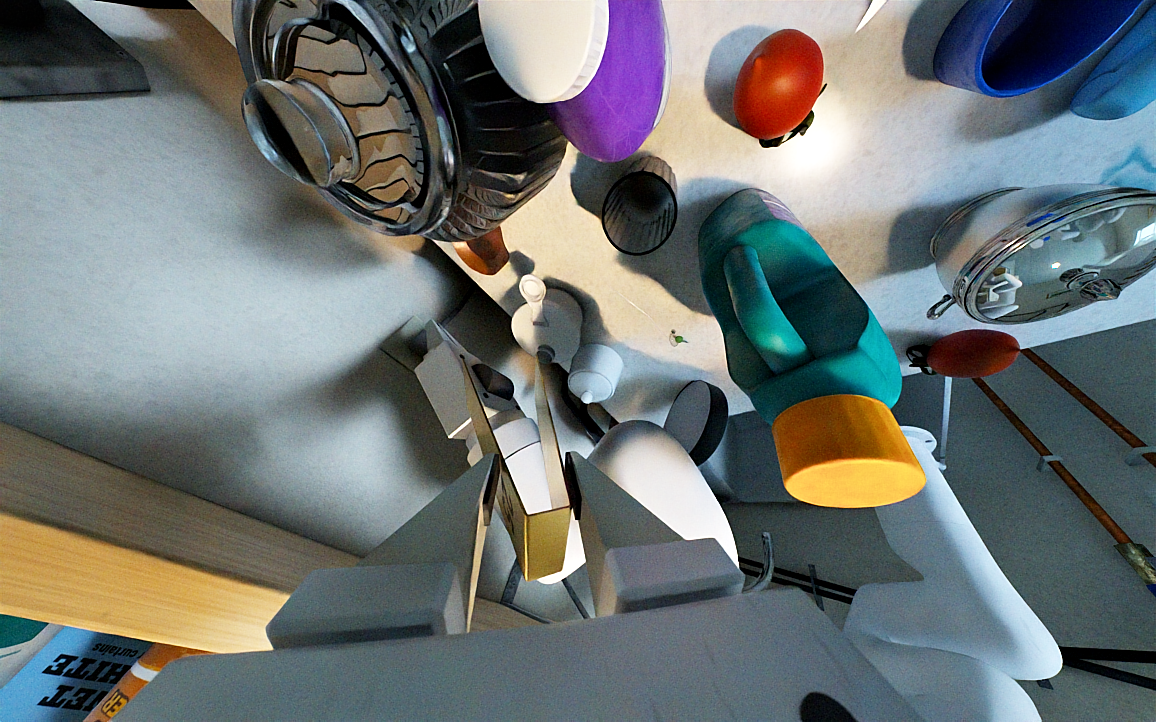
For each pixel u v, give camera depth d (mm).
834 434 126
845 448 120
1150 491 483
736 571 52
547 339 406
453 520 70
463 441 437
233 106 326
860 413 127
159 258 252
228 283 284
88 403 203
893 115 201
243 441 263
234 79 334
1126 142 174
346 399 338
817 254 188
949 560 313
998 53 163
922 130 202
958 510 343
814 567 771
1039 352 707
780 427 156
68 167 223
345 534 301
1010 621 260
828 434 128
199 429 244
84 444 197
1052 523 543
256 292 300
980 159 203
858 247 271
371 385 363
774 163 243
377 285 404
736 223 218
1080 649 426
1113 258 154
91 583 70
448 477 404
